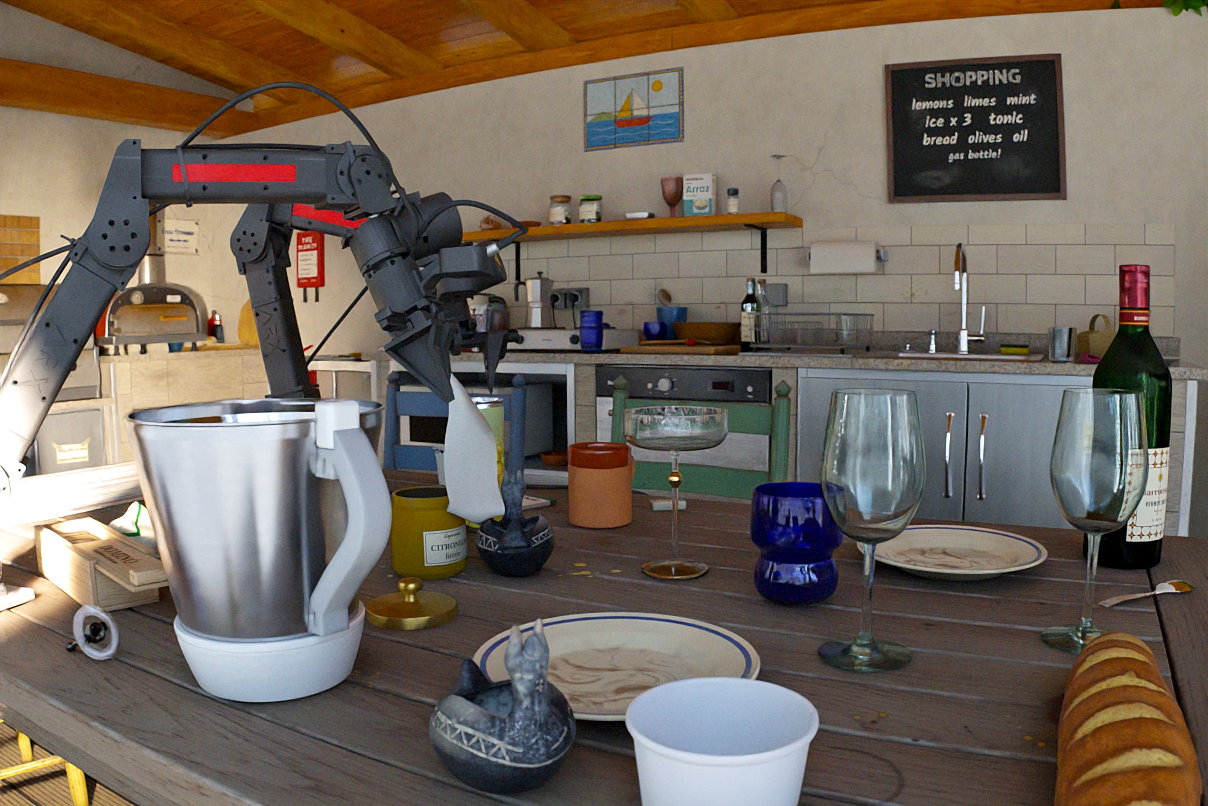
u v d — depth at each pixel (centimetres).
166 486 53.4
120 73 419.7
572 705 55.1
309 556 56.4
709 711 48.1
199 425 51.6
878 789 46.4
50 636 66.9
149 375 381.4
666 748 40.0
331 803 44.8
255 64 435.5
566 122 367.8
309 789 46.1
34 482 137.8
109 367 363.9
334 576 55.1
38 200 386.4
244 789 45.5
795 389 264.4
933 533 98.6
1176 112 259.9
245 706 56.8
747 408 159.6
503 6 358.6
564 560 96.2
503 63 398.8
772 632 73.5
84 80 381.1
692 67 339.4
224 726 53.2
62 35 386.8
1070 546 97.1
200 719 54.0
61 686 57.2
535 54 390.4
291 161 84.6
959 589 82.7
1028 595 79.7
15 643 64.6
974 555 92.7
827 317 323.3
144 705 55.4
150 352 408.3
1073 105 275.9
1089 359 243.0
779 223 312.0
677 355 278.0
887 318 312.9
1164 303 267.8
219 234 478.7
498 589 86.4
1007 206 290.2
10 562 89.1
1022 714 54.5
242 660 55.6
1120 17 264.6
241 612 55.2
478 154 390.0
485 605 80.5
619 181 358.8
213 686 57.0
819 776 48.3
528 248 380.7
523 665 44.5
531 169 377.7
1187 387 212.4
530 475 308.7
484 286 122.7
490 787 44.9
